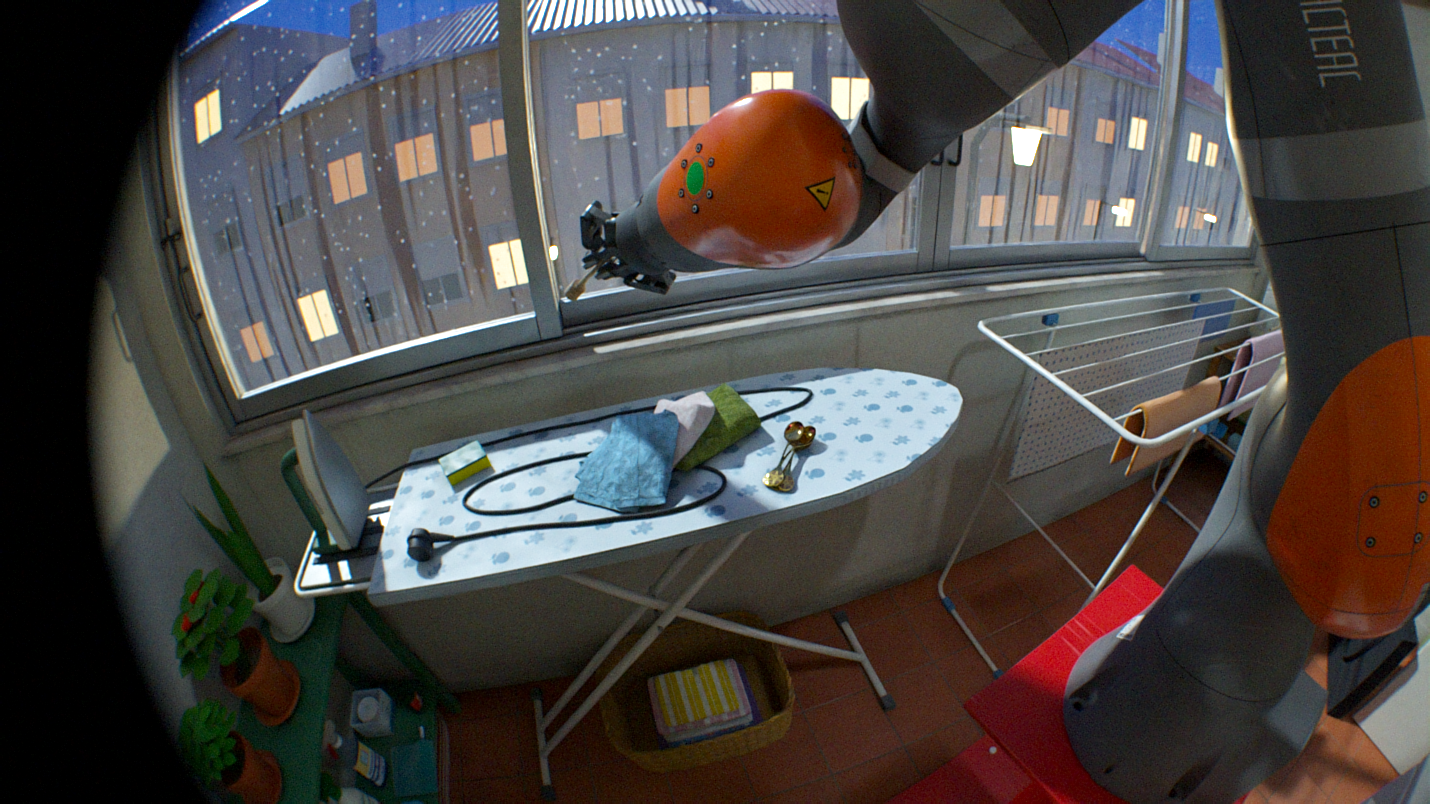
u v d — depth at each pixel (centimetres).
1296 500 21.9
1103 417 80.4
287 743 42.6
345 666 85.8
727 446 78.6
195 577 37.3
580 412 86.8
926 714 123.9
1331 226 16.6
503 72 60.1
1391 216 13.8
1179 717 33.0
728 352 97.8
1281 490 23.8
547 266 79.7
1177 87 110.1
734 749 108.5
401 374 76.0
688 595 89.1
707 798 101.9
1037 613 150.9
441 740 95.3
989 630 146.7
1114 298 134.8
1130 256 141.6
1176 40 103.4
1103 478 186.1
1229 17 15.4
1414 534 14.3
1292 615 29.1
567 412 90.2
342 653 90.8
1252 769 29.1
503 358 82.7
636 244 44.0
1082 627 55.8
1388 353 15.4
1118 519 184.7
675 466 73.9
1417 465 14.3
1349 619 18.0
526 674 120.9
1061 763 41.4
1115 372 115.4
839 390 94.2
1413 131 11.3
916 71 23.9
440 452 75.2
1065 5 19.7
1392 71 10.3
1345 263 16.6
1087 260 130.9
